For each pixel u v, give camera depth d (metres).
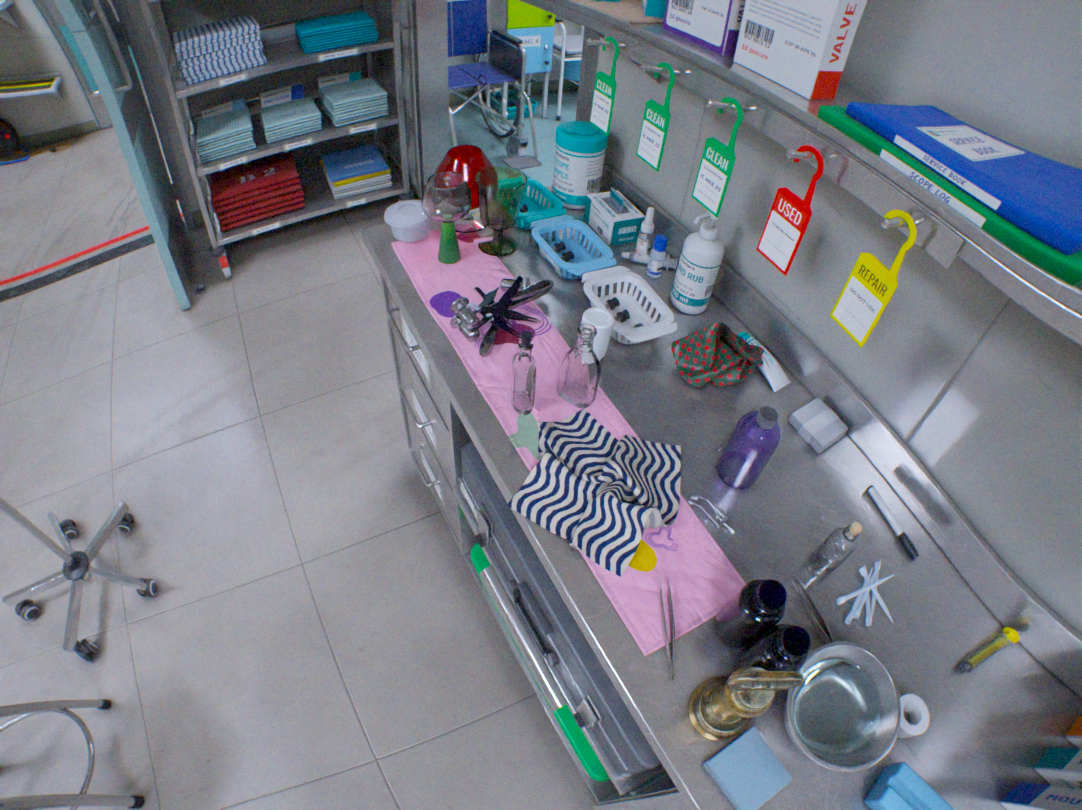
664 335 0.908
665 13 0.674
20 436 1.776
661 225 1.114
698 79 0.587
